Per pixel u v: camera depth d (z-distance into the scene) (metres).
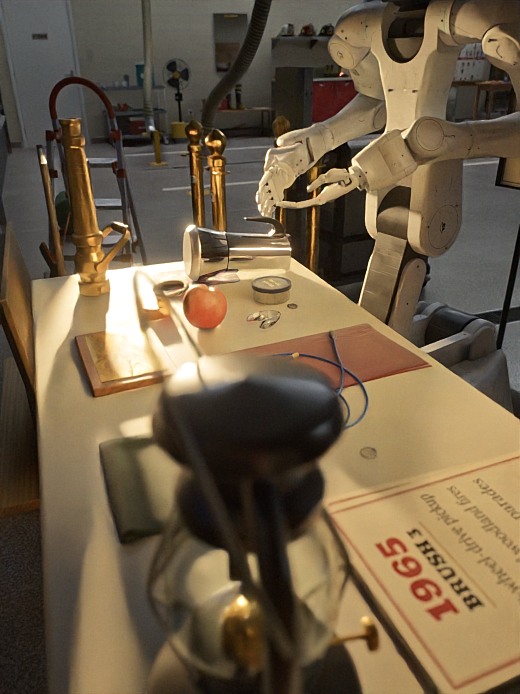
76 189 1.089
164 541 0.326
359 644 0.468
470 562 0.524
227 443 0.245
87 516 0.605
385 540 0.549
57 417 0.775
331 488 0.639
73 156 1.063
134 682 0.442
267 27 9.412
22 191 5.868
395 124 1.347
